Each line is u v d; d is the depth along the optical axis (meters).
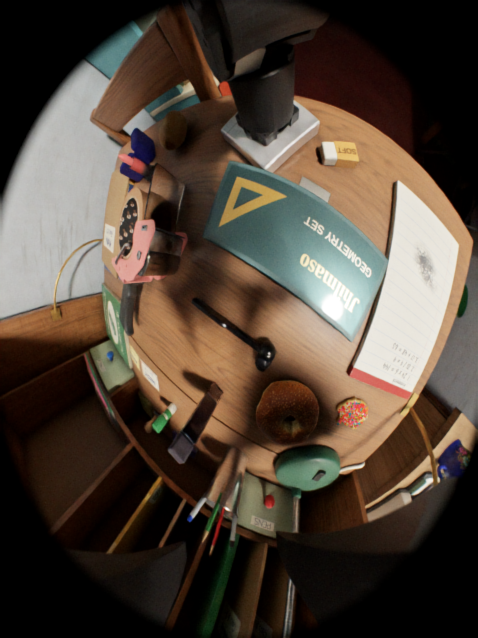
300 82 0.339
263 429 0.149
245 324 0.157
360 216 0.085
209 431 0.238
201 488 0.262
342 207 0.091
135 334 0.267
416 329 0.070
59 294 0.177
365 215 0.082
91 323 0.296
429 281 0.053
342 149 0.065
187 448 0.107
